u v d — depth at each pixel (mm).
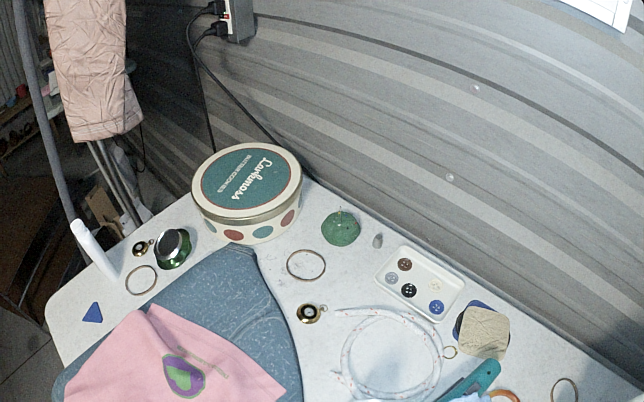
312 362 422
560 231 367
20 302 848
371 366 417
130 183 1659
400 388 391
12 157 2085
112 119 450
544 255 408
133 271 513
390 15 380
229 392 354
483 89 371
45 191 1097
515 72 310
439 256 590
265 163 598
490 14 290
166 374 365
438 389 385
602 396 319
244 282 492
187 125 1054
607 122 252
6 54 1649
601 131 263
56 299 460
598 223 313
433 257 541
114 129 463
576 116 280
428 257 541
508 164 382
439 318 458
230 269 503
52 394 322
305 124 630
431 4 332
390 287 501
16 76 1838
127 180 1627
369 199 623
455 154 437
